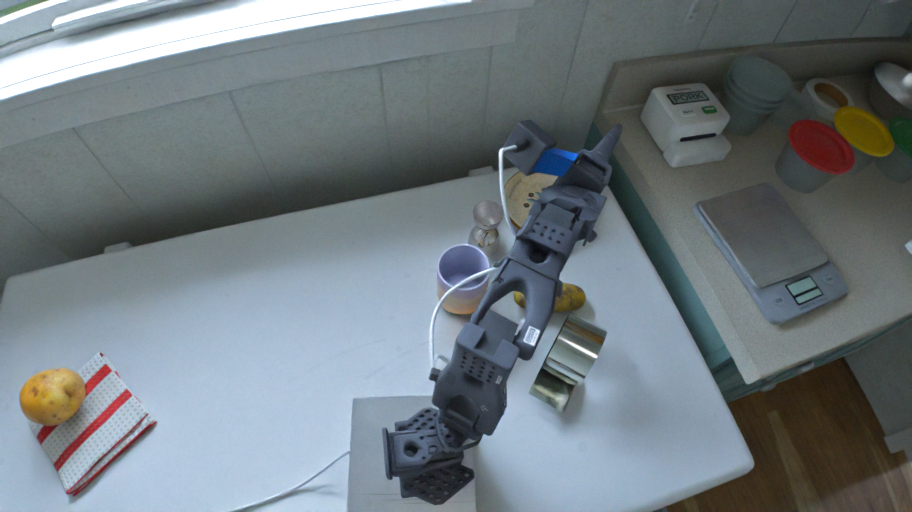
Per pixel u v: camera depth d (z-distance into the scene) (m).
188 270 0.706
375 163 0.851
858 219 0.734
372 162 0.847
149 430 0.579
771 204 0.723
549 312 0.399
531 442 0.575
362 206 0.770
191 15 0.596
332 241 0.734
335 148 0.795
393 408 0.583
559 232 0.436
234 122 0.696
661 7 0.709
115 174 0.711
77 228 0.782
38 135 0.597
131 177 0.726
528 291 0.413
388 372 0.623
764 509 1.252
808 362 0.729
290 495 0.542
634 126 0.843
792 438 1.357
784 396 1.429
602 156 0.508
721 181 0.775
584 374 0.552
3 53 0.570
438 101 0.766
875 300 0.652
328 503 0.538
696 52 0.807
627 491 0.543
